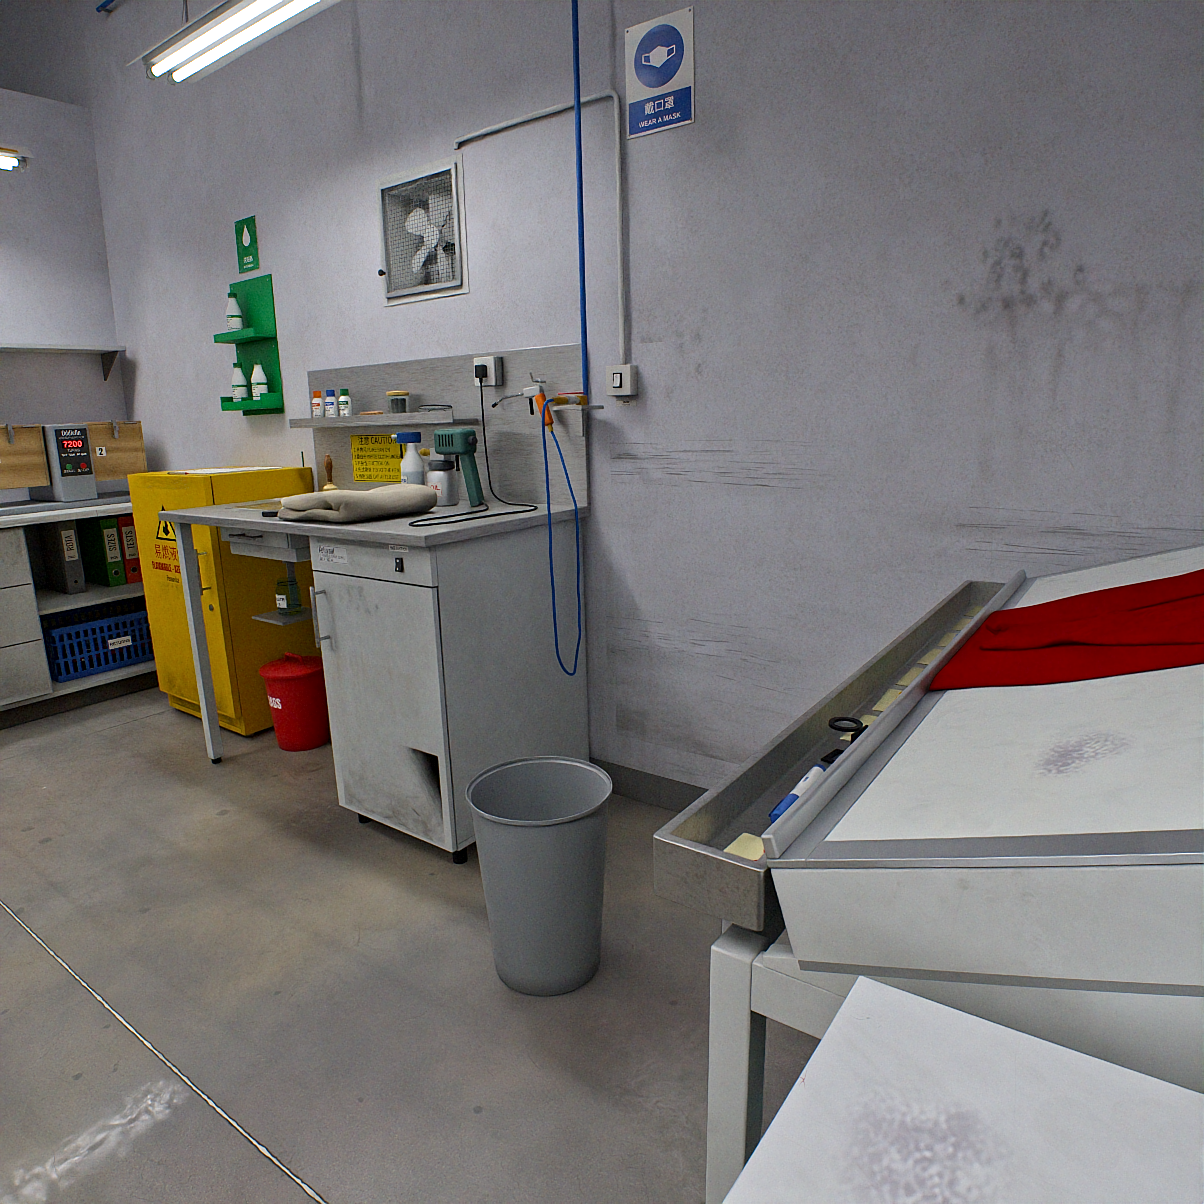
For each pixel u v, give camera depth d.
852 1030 0.523
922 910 0.571
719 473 2.084
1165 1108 0.445
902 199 1.691
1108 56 1.423
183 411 3.603
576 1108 1.345
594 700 2.490
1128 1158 0.415
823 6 1.698
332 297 2.841
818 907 0.622
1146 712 0.711
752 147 1.858
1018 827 0.568
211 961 1.742
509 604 2.134
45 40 3.769
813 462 1.930
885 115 1.675
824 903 0.618
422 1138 1.290
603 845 1.622
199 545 2.859
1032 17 1.479
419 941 1.808
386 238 2.612
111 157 3.578
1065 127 1.489
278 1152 1.262
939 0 1.566
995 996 0.550
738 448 2.038
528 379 2.366
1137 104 1.413
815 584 1.989
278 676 2.792
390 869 2.109
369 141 2.584
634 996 1.616
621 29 1.988
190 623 2.683
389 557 1.974
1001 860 0.530
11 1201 1.158
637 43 1.967
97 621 3.481
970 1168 0.417
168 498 2.930
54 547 3.528
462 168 2.374
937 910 0.564
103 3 3.310
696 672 2.248
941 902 0.561
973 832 0.582
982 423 1.691
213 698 2.759
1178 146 1.391
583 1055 1.463
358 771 2.241
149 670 3.588
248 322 3.159
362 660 2.124
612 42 2.010
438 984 1.664
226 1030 1.534
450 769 2.030
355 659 2.142
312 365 2.982
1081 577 1.484
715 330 2.010
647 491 2.225
